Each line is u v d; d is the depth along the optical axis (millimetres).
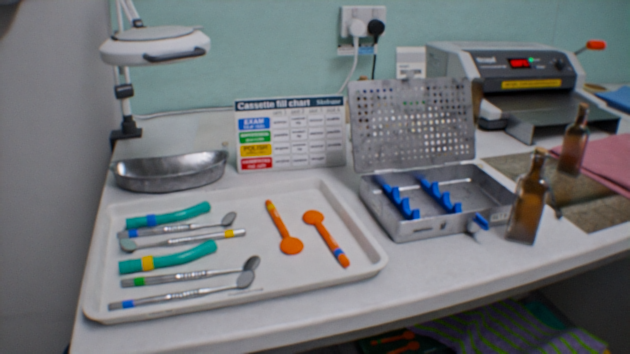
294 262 530
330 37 1097
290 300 475
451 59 1026
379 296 480
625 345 1123
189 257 519
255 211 637
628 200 664
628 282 1117
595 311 1244
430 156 705
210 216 624
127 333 422
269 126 751
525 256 540
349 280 499
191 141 889
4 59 897
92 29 935
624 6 1327
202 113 1050
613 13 1325
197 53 548
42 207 1064
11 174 1006
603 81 1432
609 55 1393
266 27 1043
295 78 1116
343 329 465
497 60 1016
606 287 1200
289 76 1109
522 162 802
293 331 445
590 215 624
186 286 487
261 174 755
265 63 1078
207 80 1055
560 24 1278
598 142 873
